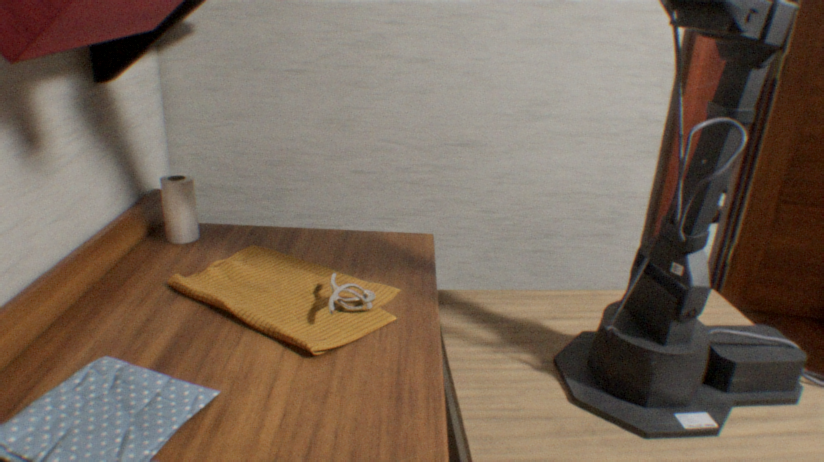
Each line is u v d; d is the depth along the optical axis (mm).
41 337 674
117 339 679
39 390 587
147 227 952
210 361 649
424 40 977
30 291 655
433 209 1092
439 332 730
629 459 594
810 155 2296
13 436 513
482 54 984
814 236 2408
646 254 635
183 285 781
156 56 988
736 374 678
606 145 1040
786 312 2538
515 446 606
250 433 548
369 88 1008
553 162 1054
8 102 623
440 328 815
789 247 2445
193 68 999
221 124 1036
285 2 957
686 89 981
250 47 985
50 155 705
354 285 767
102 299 762
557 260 1128
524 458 591
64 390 576
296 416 573
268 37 978
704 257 629
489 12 958
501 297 905
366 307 755
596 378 707
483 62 989
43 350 651
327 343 686
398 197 1084
